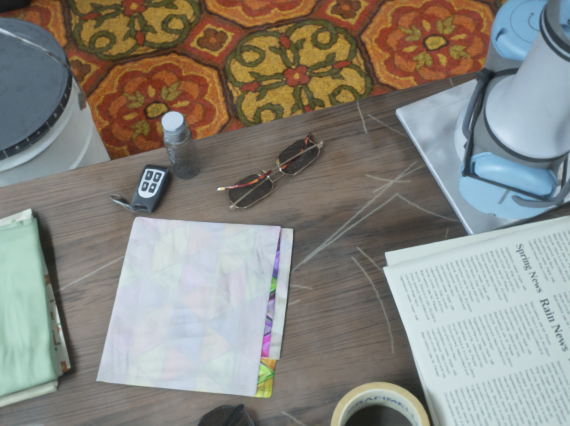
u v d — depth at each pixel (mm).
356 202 1015
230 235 1000
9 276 980
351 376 911
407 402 847
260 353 926
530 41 840
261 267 977
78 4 2220
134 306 964
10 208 1045
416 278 934
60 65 1600
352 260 978
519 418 852
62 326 963
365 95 2012
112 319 955
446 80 1094
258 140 1069
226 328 944
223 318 950
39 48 1522
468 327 902
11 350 932
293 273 975
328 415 892
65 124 1588
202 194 1036
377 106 1082
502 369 877
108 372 929
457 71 2027
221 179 1045
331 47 2090
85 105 1661
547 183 791
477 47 2058
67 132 1612
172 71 2088
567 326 895
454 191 1001
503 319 904
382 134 1060
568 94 704
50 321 954
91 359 941
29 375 909
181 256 991
